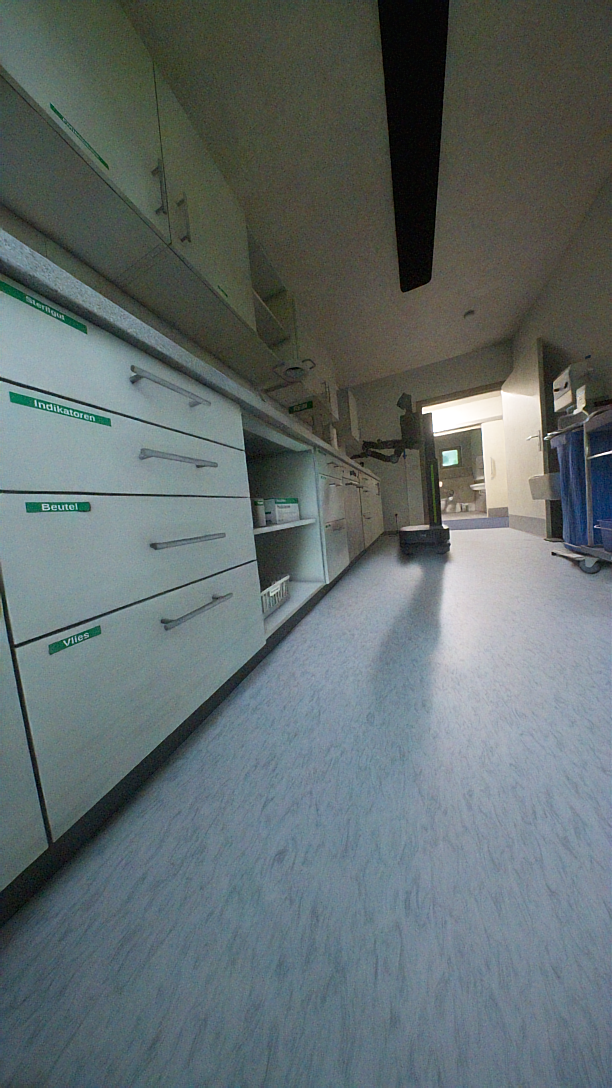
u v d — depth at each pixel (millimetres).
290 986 245
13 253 296
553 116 1269
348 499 1864
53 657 320
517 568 1579
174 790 450
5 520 291
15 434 303
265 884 321
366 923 281
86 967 264
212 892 317
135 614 419
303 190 1499
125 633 402
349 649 860
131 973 259
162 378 497
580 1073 188
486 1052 202
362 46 1024
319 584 1275
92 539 370
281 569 1405
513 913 277
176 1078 202
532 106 1230
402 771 447
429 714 564
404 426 2124
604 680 605
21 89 501
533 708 550
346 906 296
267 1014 230
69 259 820
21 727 289
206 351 1381
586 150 1413
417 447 1972
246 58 1027
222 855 354
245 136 1254
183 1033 223
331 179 1459
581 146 1394
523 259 2081
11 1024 230
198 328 1213
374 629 983
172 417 512
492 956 250
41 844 294
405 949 261
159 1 884
